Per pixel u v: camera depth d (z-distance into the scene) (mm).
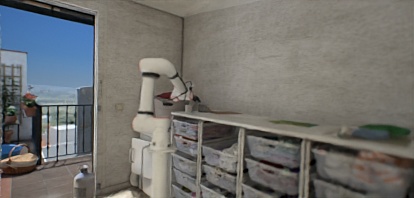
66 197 2394
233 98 2417
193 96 1983
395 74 1393
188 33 3038
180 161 1919
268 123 1483
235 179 1467
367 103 1498
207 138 2047
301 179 1125
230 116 1843
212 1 2609
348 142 963
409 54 1347
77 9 2327
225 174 1544
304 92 1823
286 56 1943
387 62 1421
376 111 1462
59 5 2237
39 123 3561
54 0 2109
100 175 2449
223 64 2531
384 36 1433
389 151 861
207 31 2739
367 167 912
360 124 1528
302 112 1836
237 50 2372
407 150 855
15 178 2874
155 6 2753
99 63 2381
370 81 1486
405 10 1363
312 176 1127
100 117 2417
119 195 2463
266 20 2096
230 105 2451
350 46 1572
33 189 2573
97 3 2339
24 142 4685
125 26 2560
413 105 1334
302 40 1834
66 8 2336
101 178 2463
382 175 882
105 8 2396
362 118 1520
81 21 2469
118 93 2544
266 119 1708
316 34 1748
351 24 1568
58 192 2505
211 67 2685
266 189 1506
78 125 4333
